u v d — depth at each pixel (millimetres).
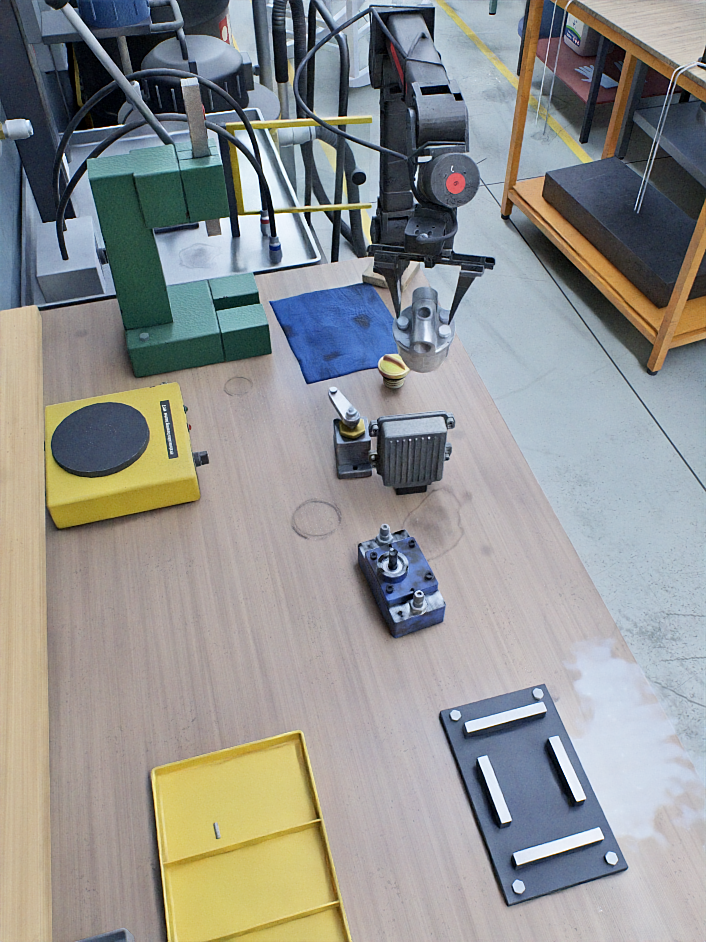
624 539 2198
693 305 2629
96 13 1406
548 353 2708
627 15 2349
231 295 1360
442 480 1170
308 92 2600
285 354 1356
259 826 851
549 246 3121
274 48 2528
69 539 1107
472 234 3181
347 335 1385
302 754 902
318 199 3030
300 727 927
